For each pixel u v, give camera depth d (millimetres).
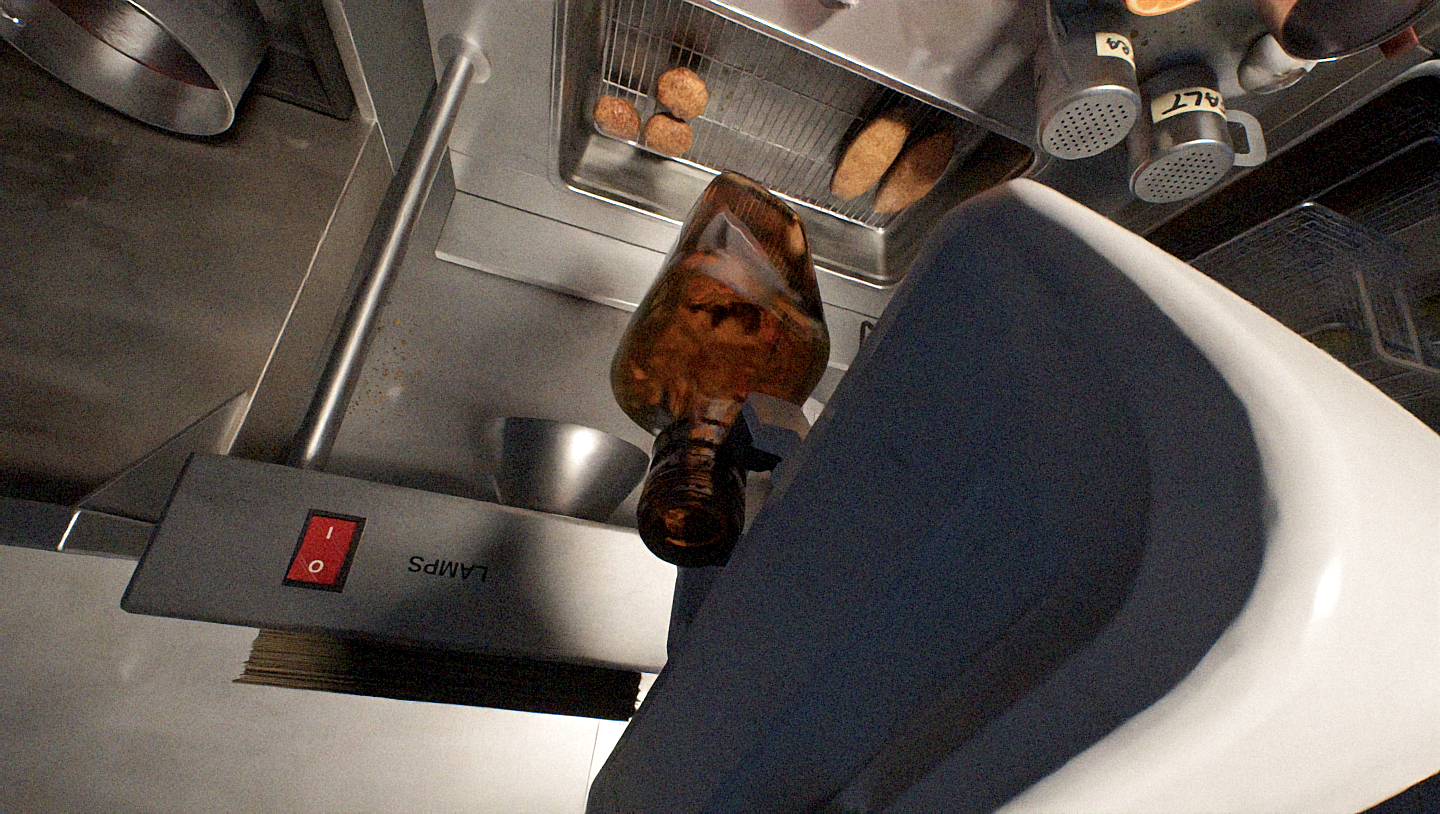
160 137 615
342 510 363
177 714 581
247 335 588
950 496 75
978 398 74
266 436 613
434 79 842
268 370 588
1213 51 501
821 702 92
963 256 82
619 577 404
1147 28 490
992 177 698
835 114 721
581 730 687
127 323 559
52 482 509
